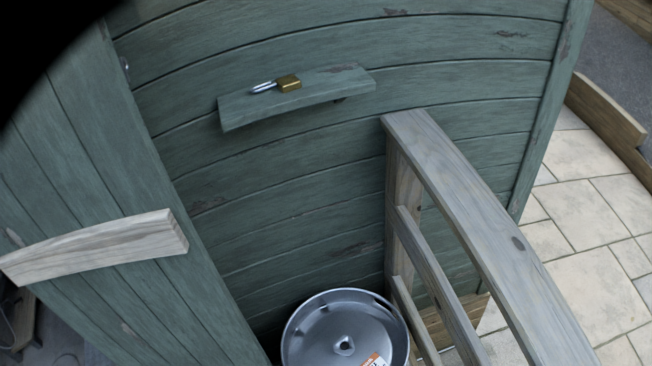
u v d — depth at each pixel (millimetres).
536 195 2575
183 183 700
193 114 571
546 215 2505
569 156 2778
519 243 611
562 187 2624
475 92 756
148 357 1014
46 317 1688
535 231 2445
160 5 338
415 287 1481
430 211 1114
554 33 617
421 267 914
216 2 384
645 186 2711
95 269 623
